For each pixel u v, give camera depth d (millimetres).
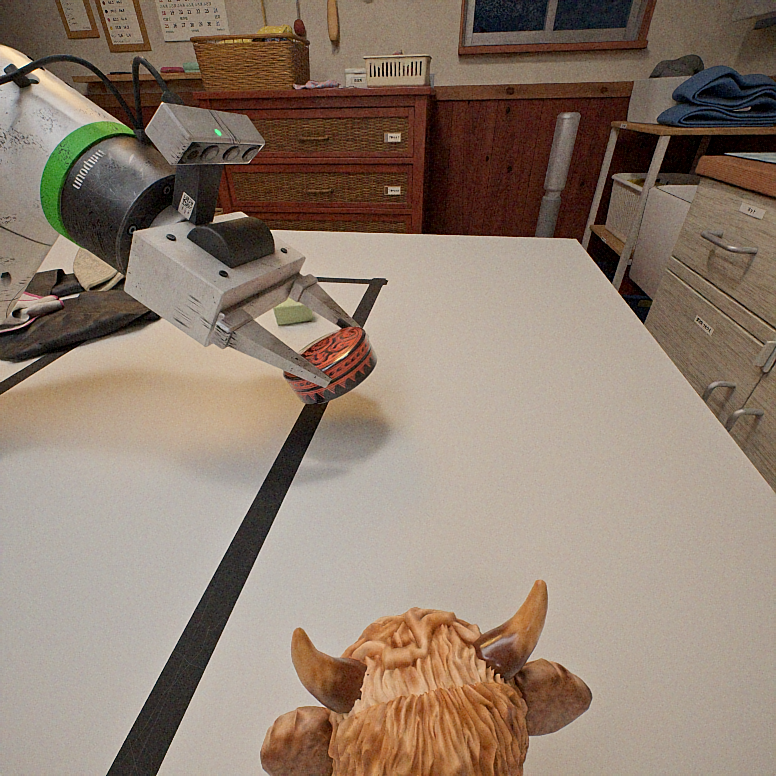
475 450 348
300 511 299
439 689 111
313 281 390
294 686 210
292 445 356
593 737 191
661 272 1150
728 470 324
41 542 281
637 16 1587
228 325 283
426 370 451
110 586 255
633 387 419
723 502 299
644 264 1251
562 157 1240
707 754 185
